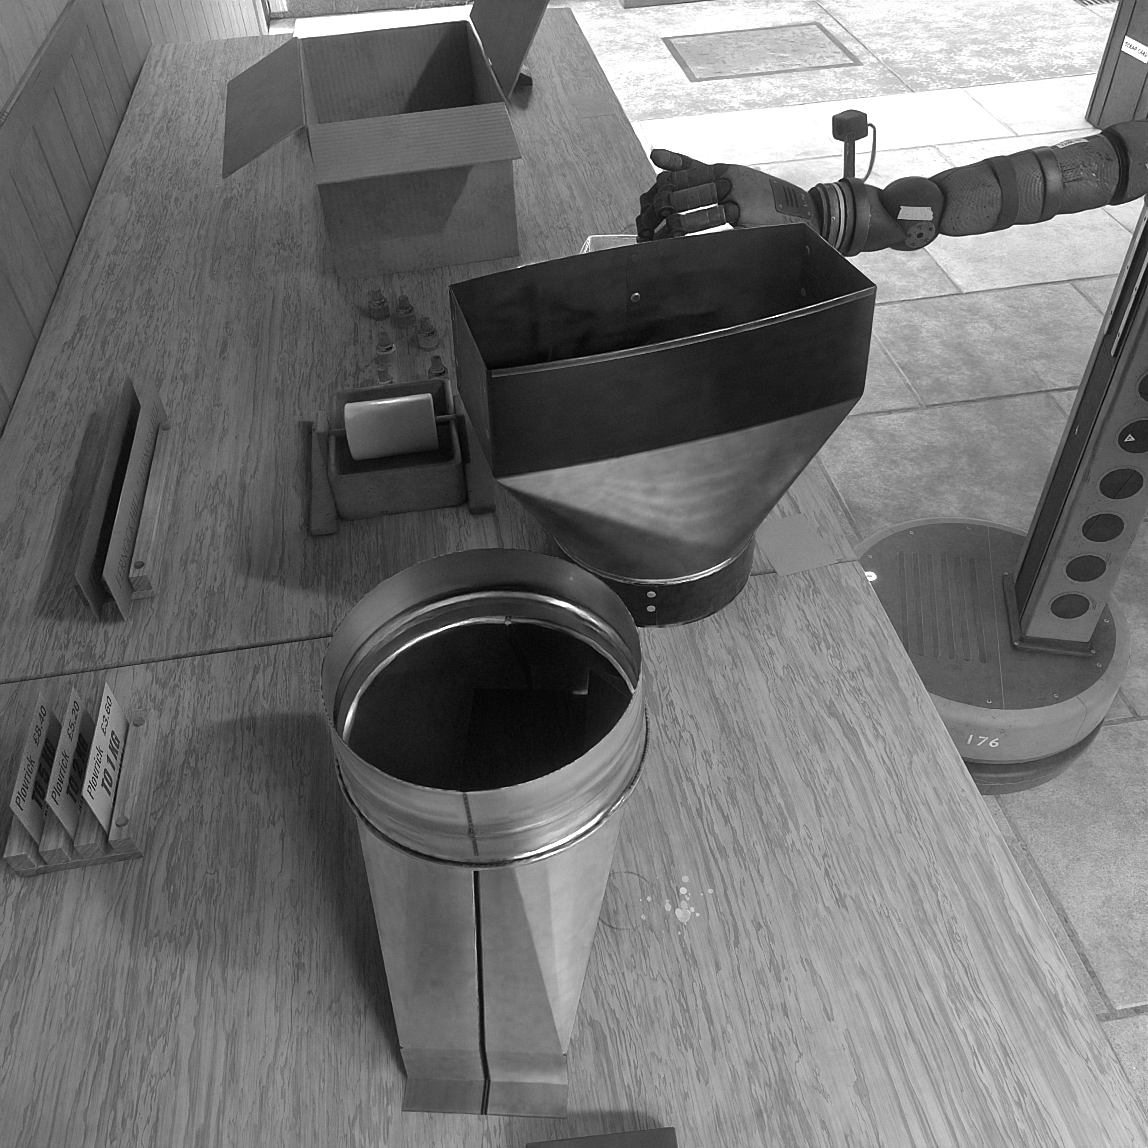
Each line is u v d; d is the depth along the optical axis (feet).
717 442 2.217
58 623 2.564
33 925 1.993
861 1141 1.669
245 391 3.253
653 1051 1.781
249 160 3.379
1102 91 10.957
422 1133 1.703
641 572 2.348
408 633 1.885
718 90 12.333
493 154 3.254
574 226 3.957
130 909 2.009
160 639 2.513
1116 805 5.281
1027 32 13.328
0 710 2.374
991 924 1.920
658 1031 1.805
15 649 2.508
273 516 2.821
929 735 2.225
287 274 3.777
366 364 3.335
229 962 1.925
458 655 2.163
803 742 2.225
